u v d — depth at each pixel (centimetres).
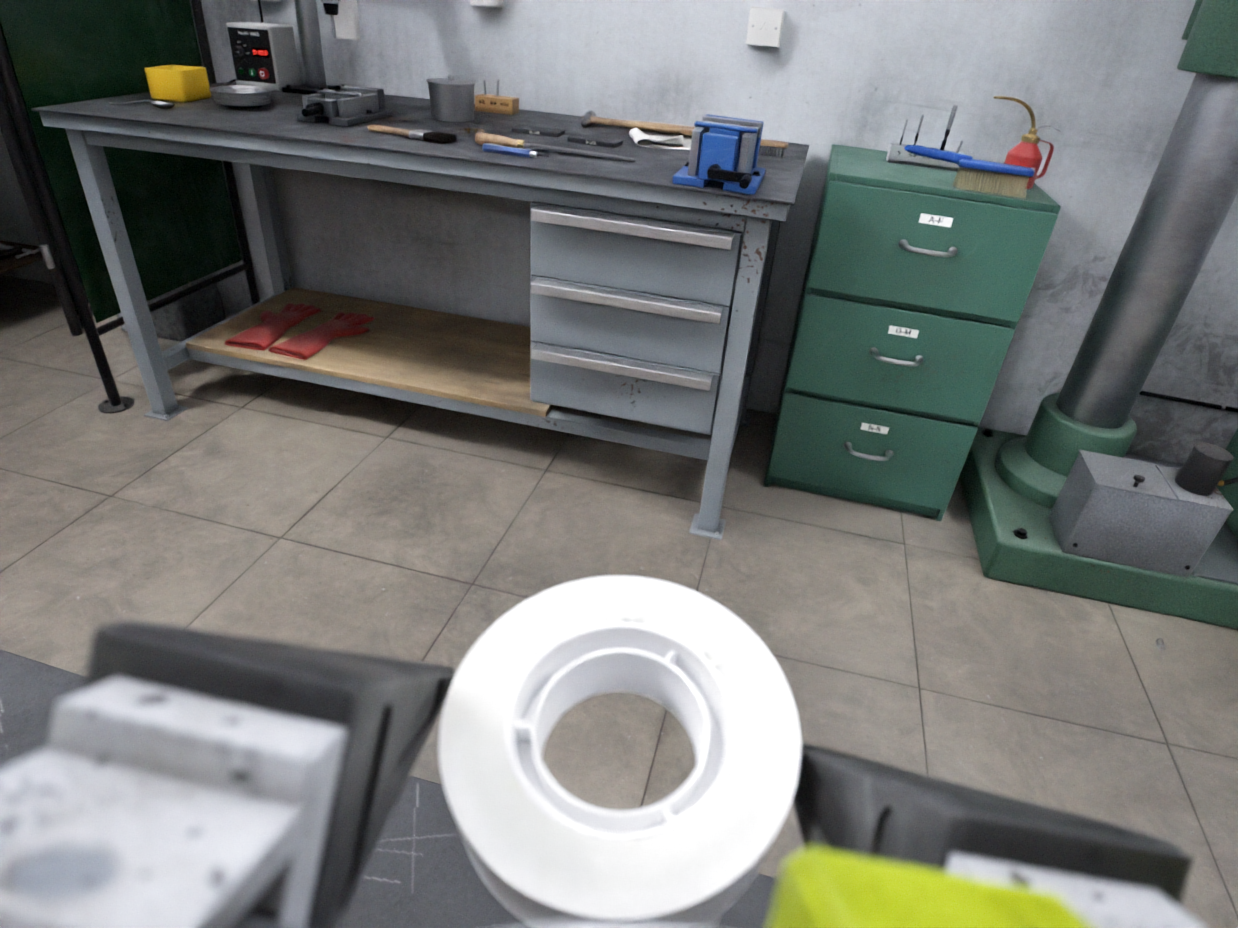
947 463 189.6
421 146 154.7
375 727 7.8
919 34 180.6
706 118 149.7
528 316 249.3
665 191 142.7
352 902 33.0
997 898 5.1
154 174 213.5
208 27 222.0
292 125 165.3
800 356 183.9
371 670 8.1
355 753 7.2
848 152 187.0
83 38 183.1
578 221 150.2
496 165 147.9
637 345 165.7
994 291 164.4
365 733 7.5
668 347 164.1
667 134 193.0
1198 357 204.4
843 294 174.5
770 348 234.6
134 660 6.8
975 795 8.5
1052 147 164.4
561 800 10.9
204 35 218.5
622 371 166.3
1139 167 183.9
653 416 174.5
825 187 175.2
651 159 161.6
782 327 230.0
